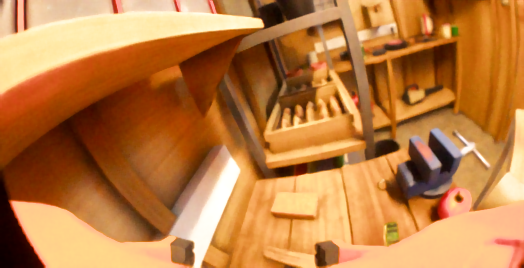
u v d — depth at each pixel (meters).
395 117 1.449
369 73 1.806
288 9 0.448
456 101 1.291
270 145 0.583
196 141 0.384
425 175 0.231
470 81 1.100
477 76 0.981
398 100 1.748
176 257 0.050
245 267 0.245
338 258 0.063
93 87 0.079
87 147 0.119
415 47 1.179
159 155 0.268
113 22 0.052
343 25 0.379
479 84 0.969
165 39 0.089
